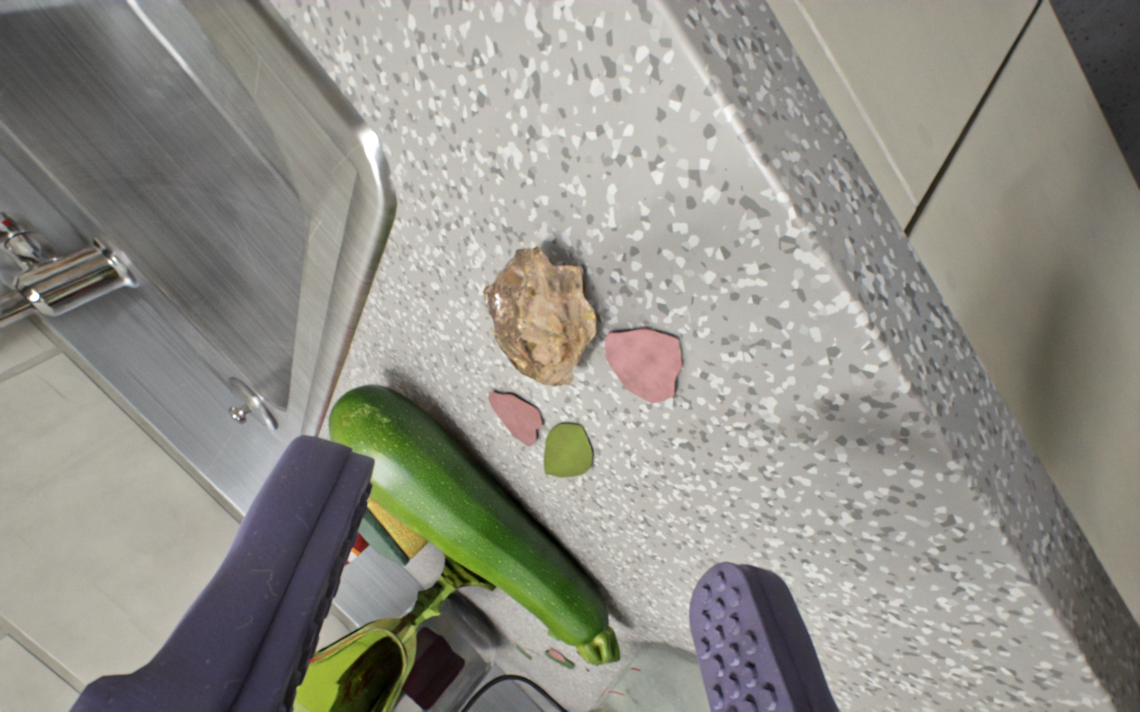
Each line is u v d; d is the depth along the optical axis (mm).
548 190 131
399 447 233
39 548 484
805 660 73
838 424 122
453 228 163
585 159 119
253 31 156
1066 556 131
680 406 151
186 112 506
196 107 511
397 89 140
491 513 250
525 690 665
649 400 156
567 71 108
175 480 547
